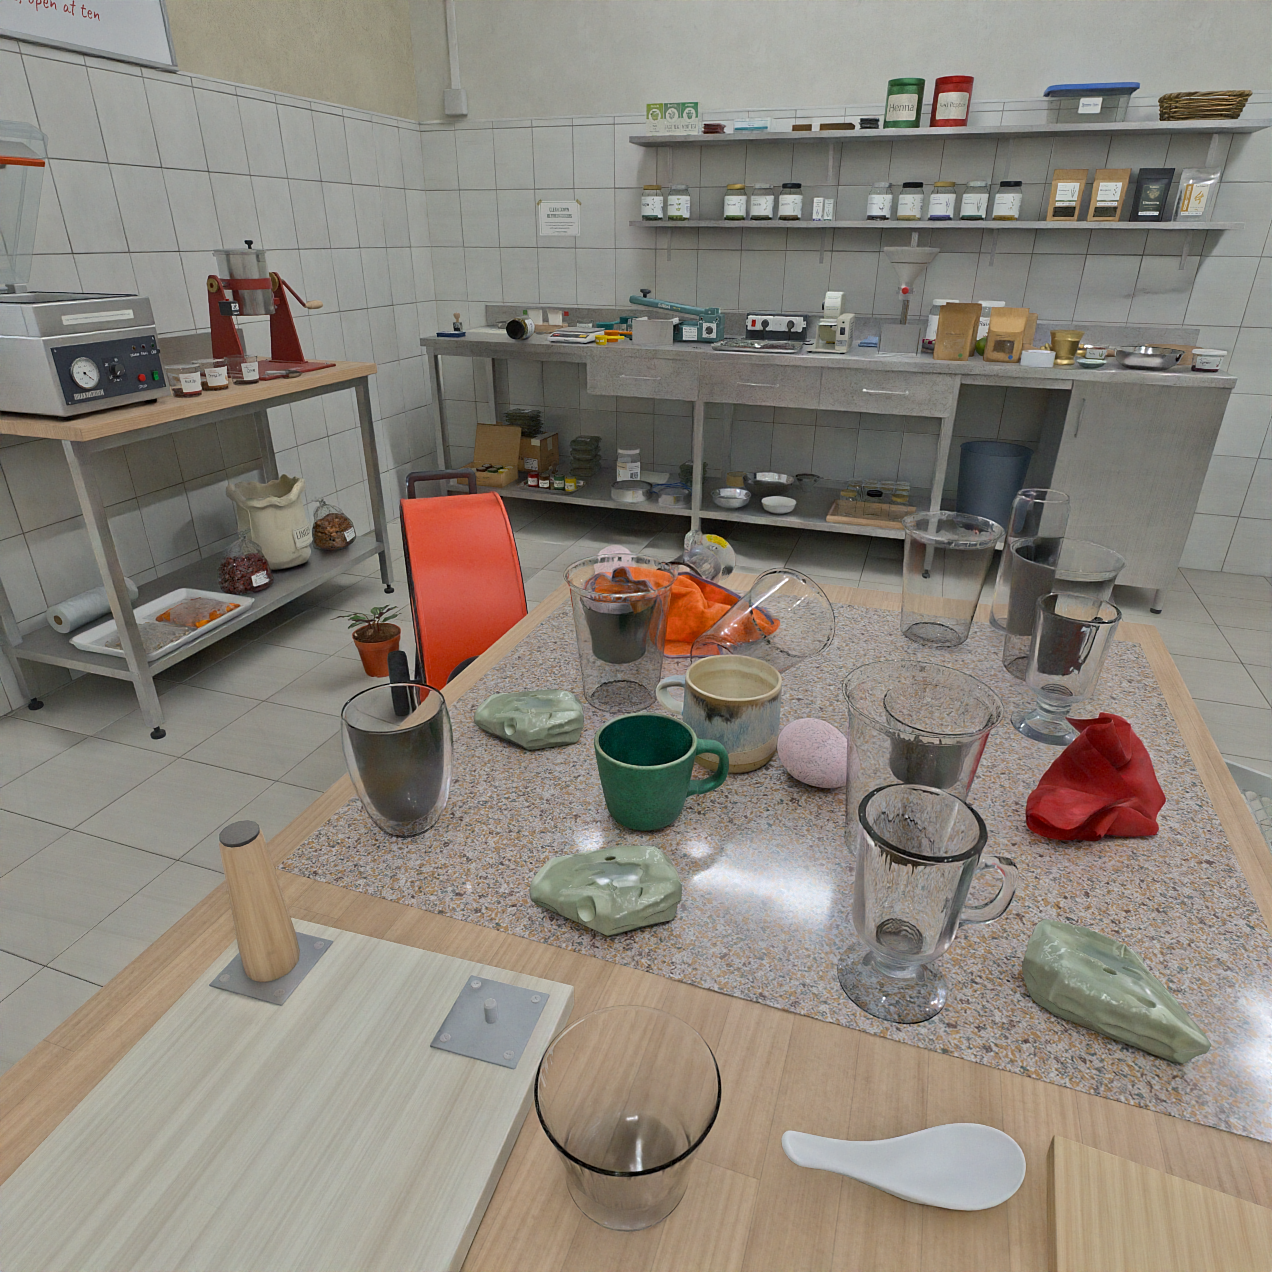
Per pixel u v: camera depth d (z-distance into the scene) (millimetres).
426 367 4341
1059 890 647
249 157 3074
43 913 1784
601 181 3827
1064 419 3073
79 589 2689
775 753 817
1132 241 3275
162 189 2758
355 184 3636
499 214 4041
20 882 1869
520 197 3976
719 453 4174
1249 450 3434
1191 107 3028
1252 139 3034
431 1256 397
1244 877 661
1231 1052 518
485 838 700
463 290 4260
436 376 3843
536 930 608
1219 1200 421
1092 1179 431
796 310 3783
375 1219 412
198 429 3039
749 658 821
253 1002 529
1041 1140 469
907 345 3299
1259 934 607
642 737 744
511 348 3616
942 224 3273
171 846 1983
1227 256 3199
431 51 3834
